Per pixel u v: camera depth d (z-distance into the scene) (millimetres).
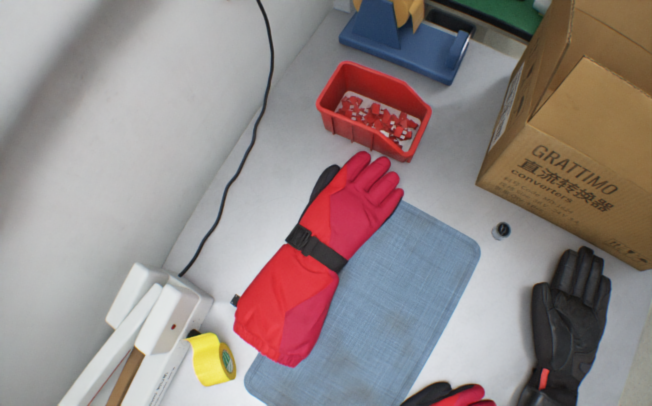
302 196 563
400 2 517
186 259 546
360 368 478
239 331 470
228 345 502
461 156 565
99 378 348
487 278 504
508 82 603
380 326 493
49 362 394
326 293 477
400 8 530
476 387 442
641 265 459
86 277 425
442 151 570
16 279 307
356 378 474
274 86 696
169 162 504
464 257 513
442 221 536
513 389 451
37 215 313
